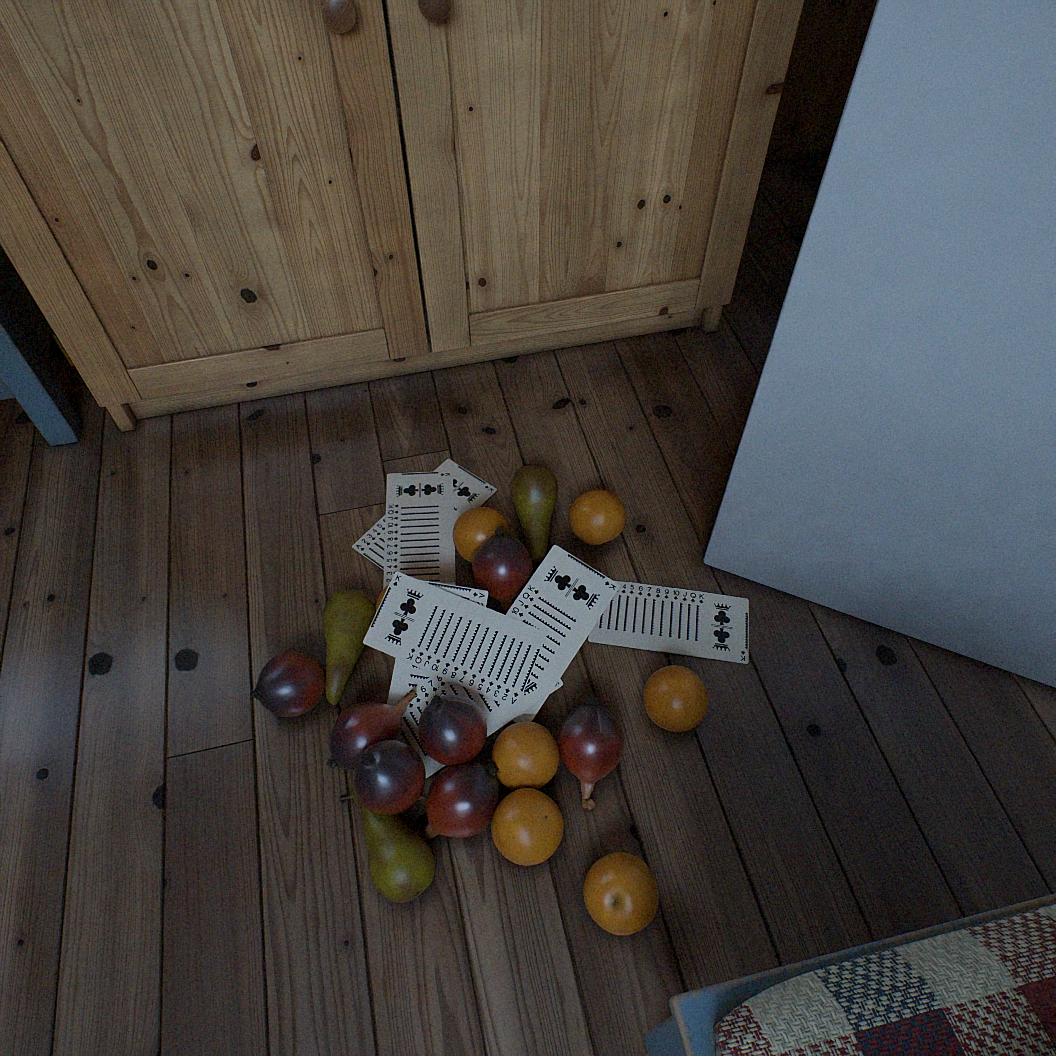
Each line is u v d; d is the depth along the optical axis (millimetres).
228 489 1097
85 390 1205
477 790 795
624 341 1261
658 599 992
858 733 896
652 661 948
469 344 1150
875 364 701
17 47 748
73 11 736
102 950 776
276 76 819
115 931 785
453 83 864
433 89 860
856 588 936
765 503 891
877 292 650
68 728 904
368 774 771
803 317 695
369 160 905
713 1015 440
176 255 947
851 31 1371
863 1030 403
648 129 958
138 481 1105
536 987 756
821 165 1538
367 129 877
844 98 1467
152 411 1164
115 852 827
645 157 986
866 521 848
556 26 843
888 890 803
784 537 921
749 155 1012
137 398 1091
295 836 836
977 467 738
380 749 784
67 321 976
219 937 782
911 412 722
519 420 1167
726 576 1014
